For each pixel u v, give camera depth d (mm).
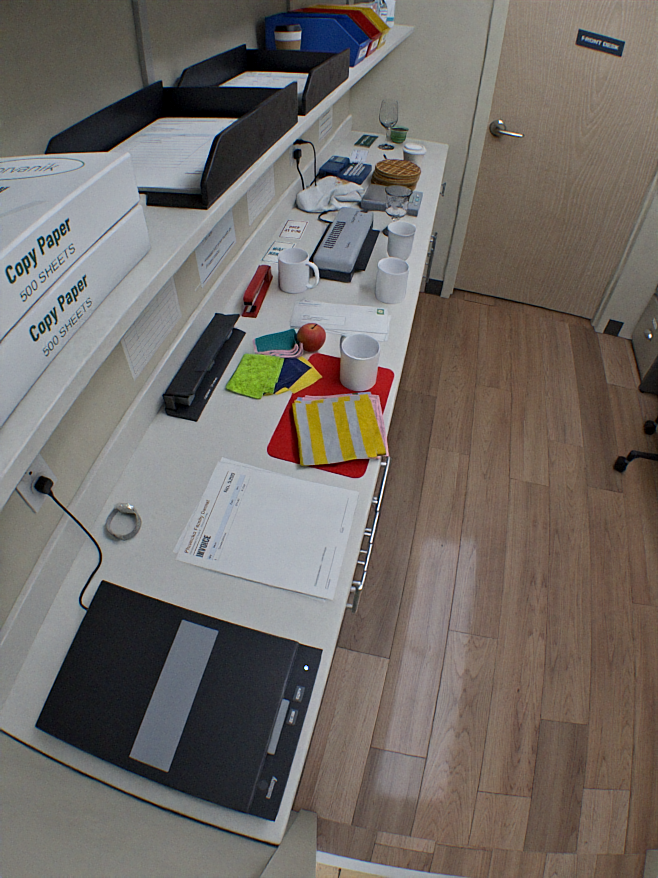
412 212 1611
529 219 2424
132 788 585
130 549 834
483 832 1198
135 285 426
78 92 571
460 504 1956
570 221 2361
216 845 455
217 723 620
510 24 1721
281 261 1247
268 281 1329
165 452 971
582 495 1990
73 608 756
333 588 804
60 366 358
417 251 1478
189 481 931
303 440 968
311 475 949
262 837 557
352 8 1276
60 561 769
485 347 2564
